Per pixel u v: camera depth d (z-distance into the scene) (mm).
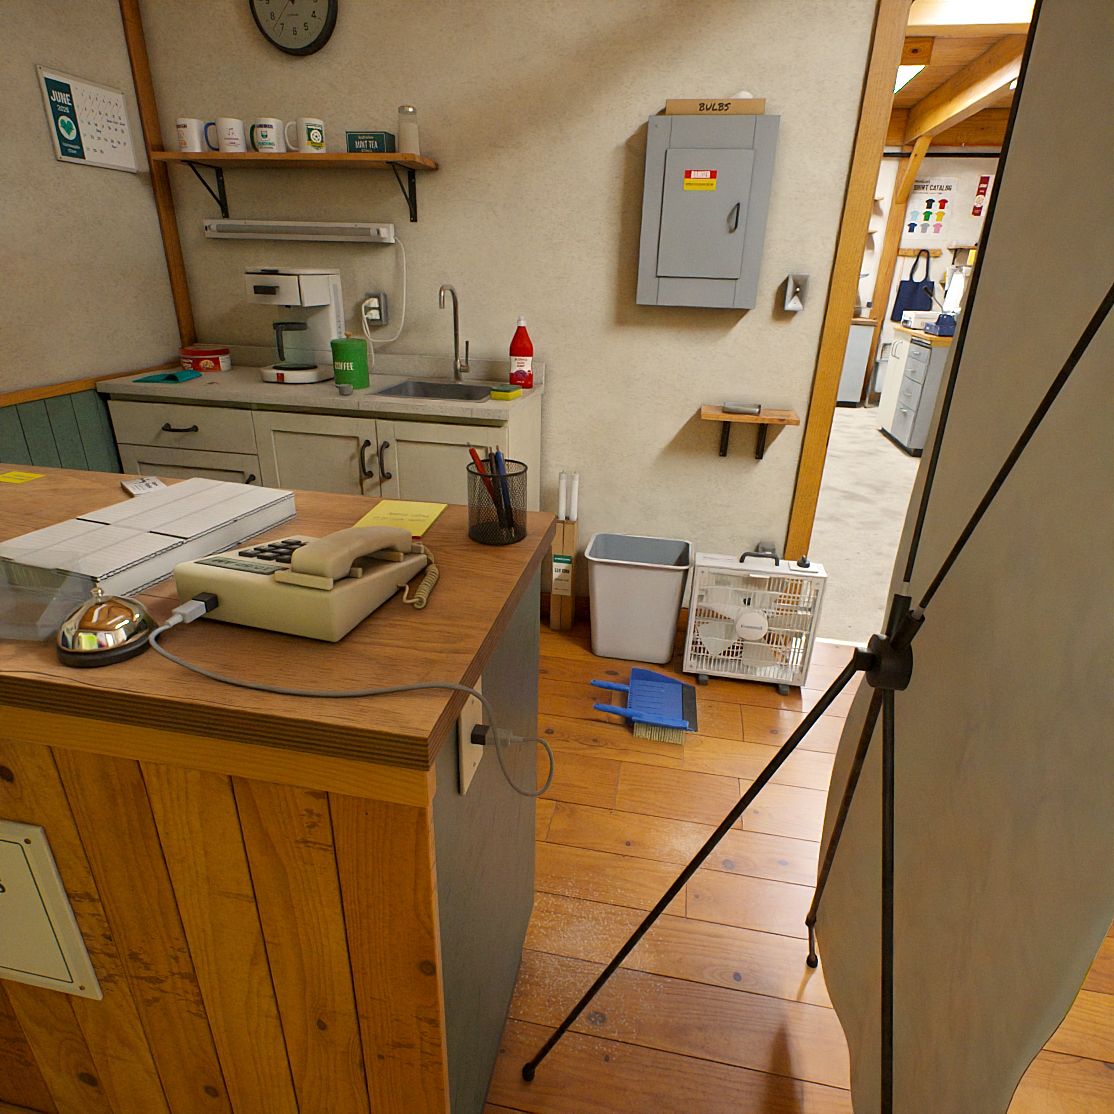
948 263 6932
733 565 2133
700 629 2280
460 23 1989
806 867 1585
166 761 650
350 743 570
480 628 719
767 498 2359
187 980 800
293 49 2063
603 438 2384
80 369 2069
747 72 1908
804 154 1957
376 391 2085
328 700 594
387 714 578
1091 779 531
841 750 1129
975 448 807
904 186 6577
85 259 2048
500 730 743
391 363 2383
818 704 787
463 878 792
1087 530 611
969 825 775
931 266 6969
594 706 2022
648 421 2332
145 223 2256
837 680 771
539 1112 1112
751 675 2252
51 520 968
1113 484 583
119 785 689
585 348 2277
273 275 2037
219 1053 849
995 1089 602
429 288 2296
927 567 896
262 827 673
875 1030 974
